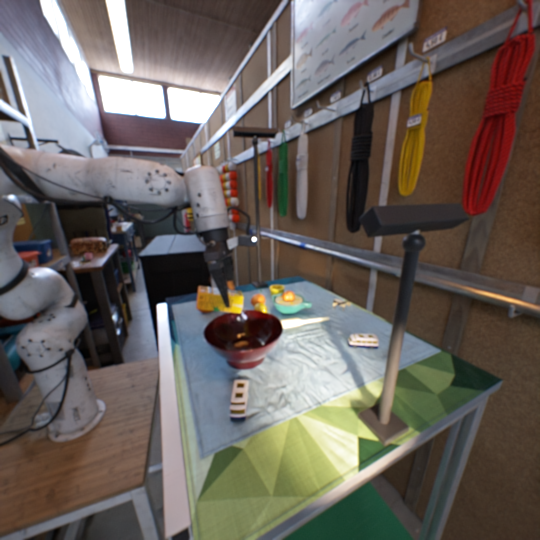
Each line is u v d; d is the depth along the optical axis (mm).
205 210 497
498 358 645
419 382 511
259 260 1068
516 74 504
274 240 1765
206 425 420
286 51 1290
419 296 820
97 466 537
